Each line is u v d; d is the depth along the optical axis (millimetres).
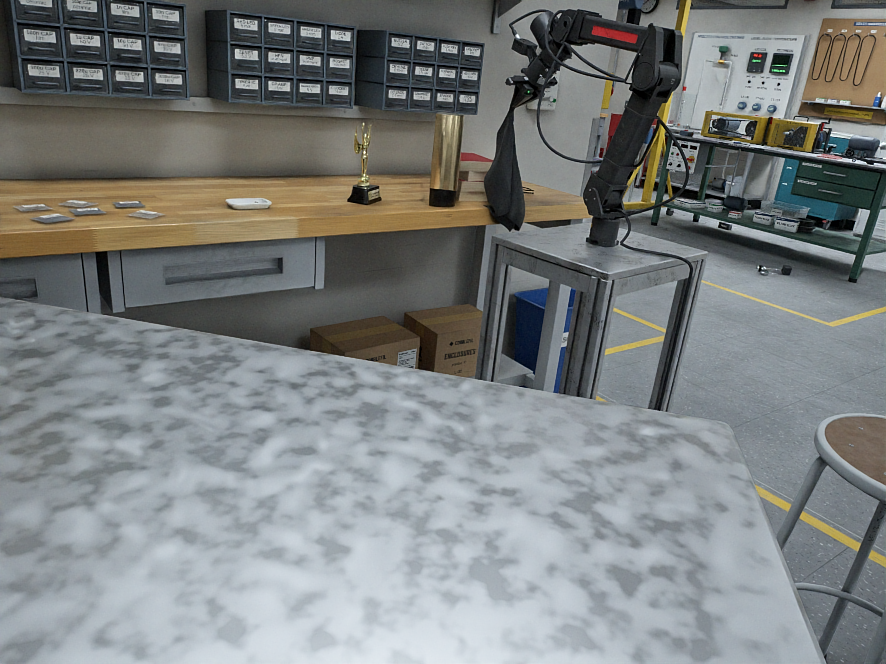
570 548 381
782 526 1320
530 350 2529
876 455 1173
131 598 317
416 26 1959
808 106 7454
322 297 2094
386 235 2152
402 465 444
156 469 415
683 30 6152
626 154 1385
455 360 2107
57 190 1440
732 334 3704
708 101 8352
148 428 458
